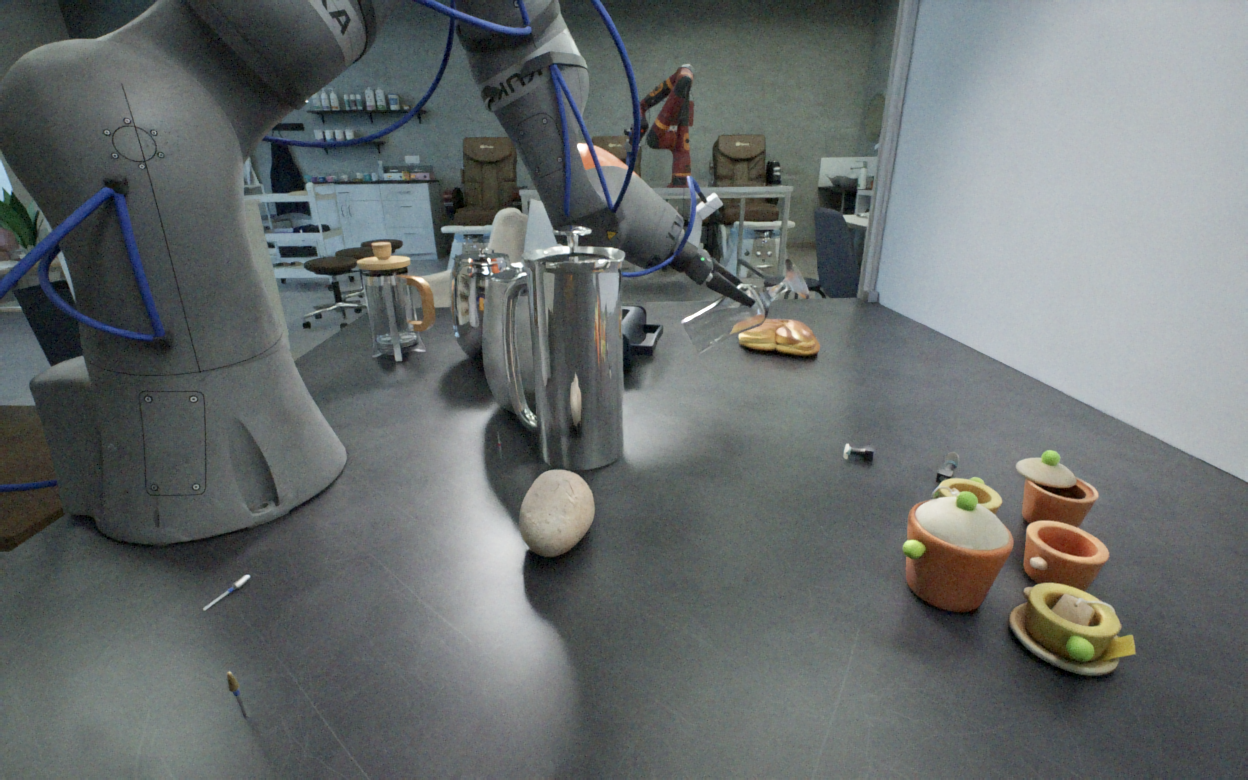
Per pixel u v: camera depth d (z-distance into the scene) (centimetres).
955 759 34.5
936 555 43.9
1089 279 82.9
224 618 46.0
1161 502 59.9
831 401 85.9
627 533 55.9
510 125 72.4
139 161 44.9
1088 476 64.9
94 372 52.8
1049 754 34.8
